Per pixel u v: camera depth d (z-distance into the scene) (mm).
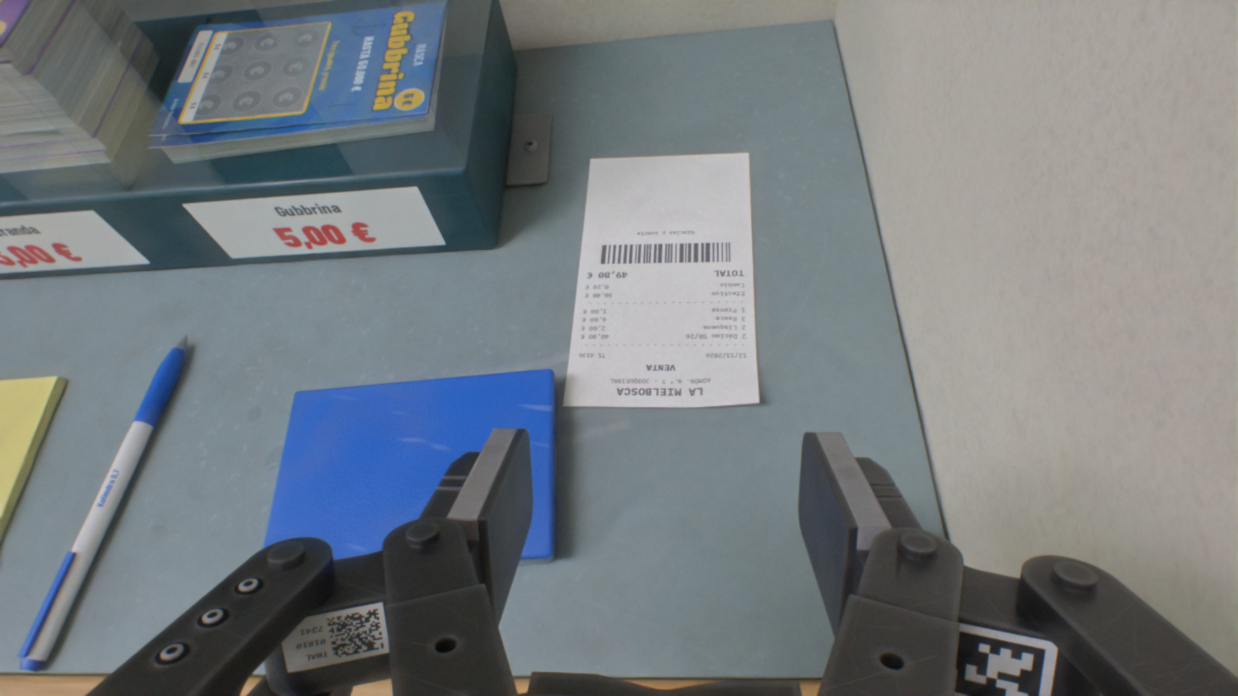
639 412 299
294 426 298
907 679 74
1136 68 143
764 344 308
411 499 275
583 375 309
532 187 371
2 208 333
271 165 322
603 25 415
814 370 299
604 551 272
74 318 364
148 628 279
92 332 358
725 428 291
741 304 319
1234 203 119
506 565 130
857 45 361
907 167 290
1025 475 199
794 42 401
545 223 357
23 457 320
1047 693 95
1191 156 128
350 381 325
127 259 363
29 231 346
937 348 265
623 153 375
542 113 393
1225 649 125
